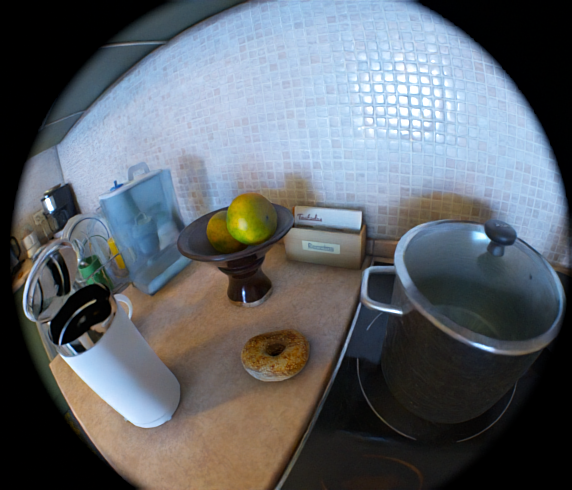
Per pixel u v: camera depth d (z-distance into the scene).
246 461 0.211
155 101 0.552
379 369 0.298
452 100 0.304
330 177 0.493
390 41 0.290
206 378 0.321
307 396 0.286
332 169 0.483
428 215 0.442
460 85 0.279
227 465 0.205
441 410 0.189
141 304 0.480
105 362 0.182
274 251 0.601
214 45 0.406
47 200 0.948
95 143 0.784
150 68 0.491
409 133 0.377
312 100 0.417
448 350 0.159
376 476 0.172
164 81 0.504
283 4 0.304
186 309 0.456
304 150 0.484
